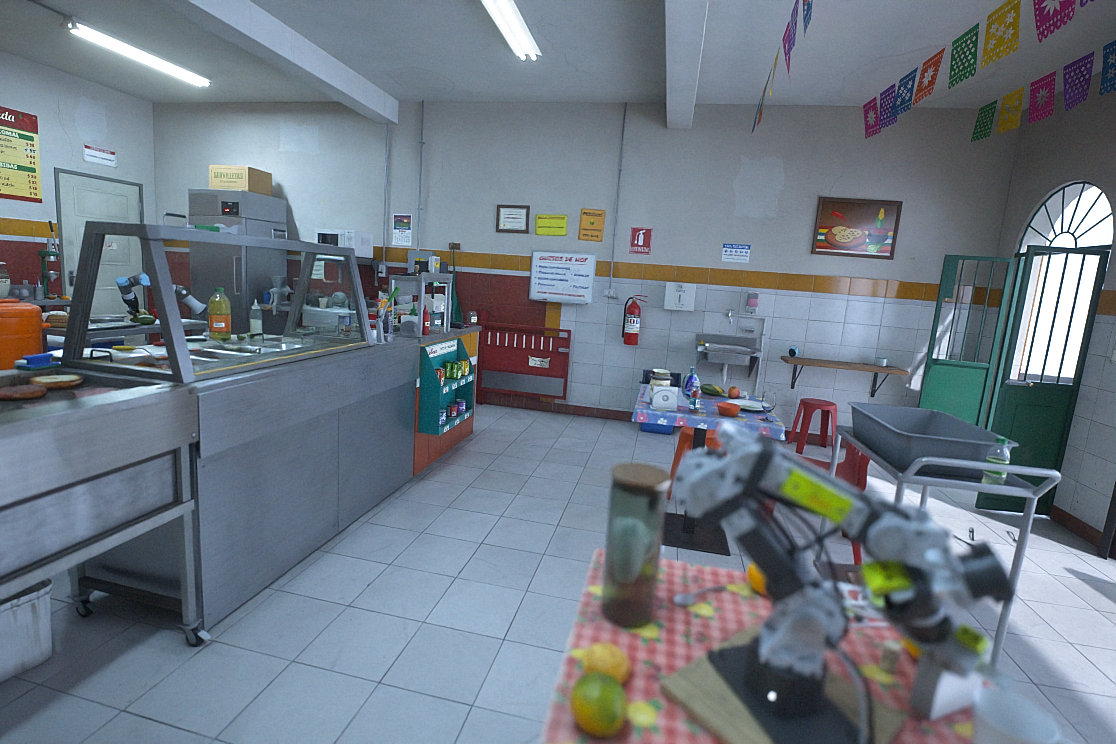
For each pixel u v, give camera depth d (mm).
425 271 3558
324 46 4036
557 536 2797
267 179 5499
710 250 4867
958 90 3957
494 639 1968
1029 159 4093
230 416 1861
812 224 4660
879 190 4514
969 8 2852
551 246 5165
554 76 4333
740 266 4832
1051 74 3199
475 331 4211
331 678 1719
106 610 1949
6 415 1258
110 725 1475
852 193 4561
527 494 3309
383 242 5486
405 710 1617
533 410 5397
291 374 2152
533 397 5405
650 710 752
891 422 2257
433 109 5221
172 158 5915
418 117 5263
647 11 3181
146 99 5756
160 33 3968
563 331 5161
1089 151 3477
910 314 4589
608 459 4073
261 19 3485
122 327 3217
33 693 1555
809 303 4747
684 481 751
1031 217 4047
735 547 2813
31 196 4829
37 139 4824
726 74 4029
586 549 2683
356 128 5413
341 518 2652
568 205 5077
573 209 5073
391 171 5398
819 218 4624
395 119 5256
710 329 4955
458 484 3385
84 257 1745
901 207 4480
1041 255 3895
